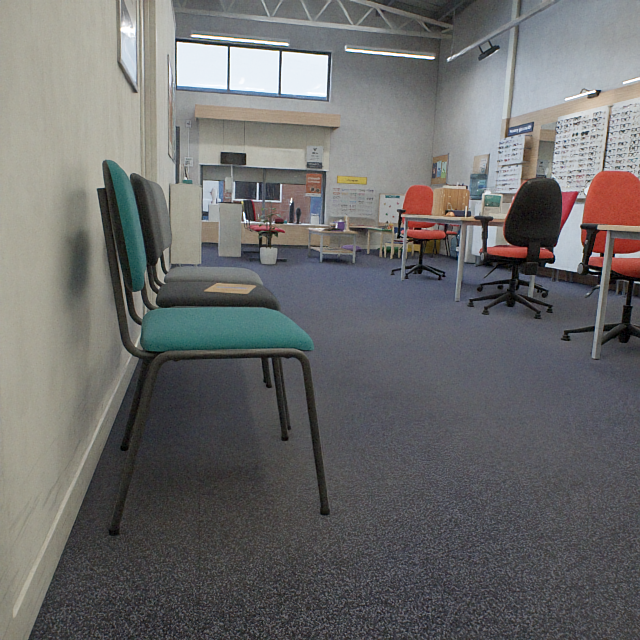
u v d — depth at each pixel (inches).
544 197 174.53
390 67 456.66
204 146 441.38
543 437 83.66
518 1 344.74
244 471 69.15
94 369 69.54
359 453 75.60
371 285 246.43
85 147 63.52
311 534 56.36
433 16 437.98
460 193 226.61
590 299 230.50
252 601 46.47
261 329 58.76
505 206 334.26
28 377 42.72
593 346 131.66
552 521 60.59
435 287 248.38
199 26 426.59
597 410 96.48
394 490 65.94
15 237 39.57
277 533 56.30
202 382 103.00
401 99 462.62
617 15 264.72
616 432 86.81
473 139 403.86
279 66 444.94
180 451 74.00
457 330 158.28
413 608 46.41
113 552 52.20
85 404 64.14
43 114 46.49
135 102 112.02
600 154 267.15
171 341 54.88
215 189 436.78
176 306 77.46
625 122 251.52
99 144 72.31
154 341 54.78
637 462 76.30
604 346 145.65
